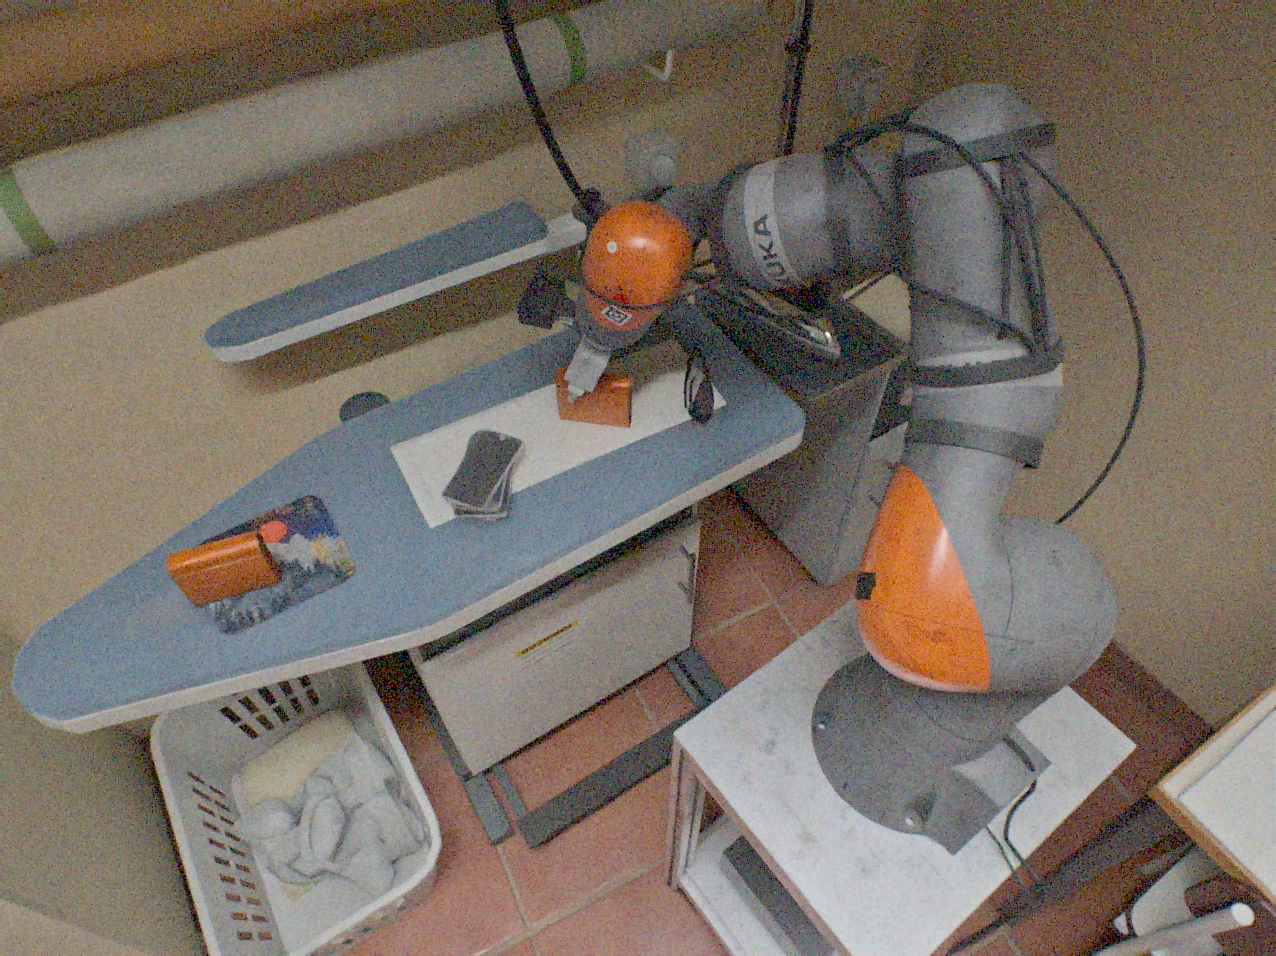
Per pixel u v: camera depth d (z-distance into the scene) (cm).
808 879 100.4
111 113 102.1
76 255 110.7
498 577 114.2
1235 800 109.0
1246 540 157.2
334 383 147.9
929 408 79.4
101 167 96.9
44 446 126.2
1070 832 178.8
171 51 93.2
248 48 105.5
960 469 76.0
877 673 95.8
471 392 135.6
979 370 75.2
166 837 169.7
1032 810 105.0
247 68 106.9
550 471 125.1
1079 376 173.1
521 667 154.5
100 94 100.2
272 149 104.0
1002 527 77.9
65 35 87.7
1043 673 76.2
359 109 107.1
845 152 83.5
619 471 125.2
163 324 123.6
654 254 94.9
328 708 196.3
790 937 144.8
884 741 96.4
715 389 135.3
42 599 144.7
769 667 117.3
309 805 165.5
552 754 190.3
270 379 140.1
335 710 194.7
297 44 108.2
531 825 171.5
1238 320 140.9
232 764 187.2
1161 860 165.8
